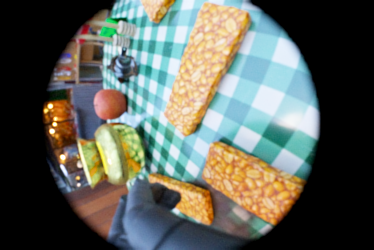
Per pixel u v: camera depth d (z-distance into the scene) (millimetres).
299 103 69
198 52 99
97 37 167
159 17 133
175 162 171
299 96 68
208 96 103
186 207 149
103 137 171
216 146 105
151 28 155
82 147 152
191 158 148
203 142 131
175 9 122
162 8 123
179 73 118
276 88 78
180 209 160
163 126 175
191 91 111
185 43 123
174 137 163
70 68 1966
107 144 166
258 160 89
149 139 210
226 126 109
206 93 102
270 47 74
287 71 71
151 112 190
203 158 135
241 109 98
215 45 88
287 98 74
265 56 78
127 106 250
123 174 172
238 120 101
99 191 1102
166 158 185
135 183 67
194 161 145
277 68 74
